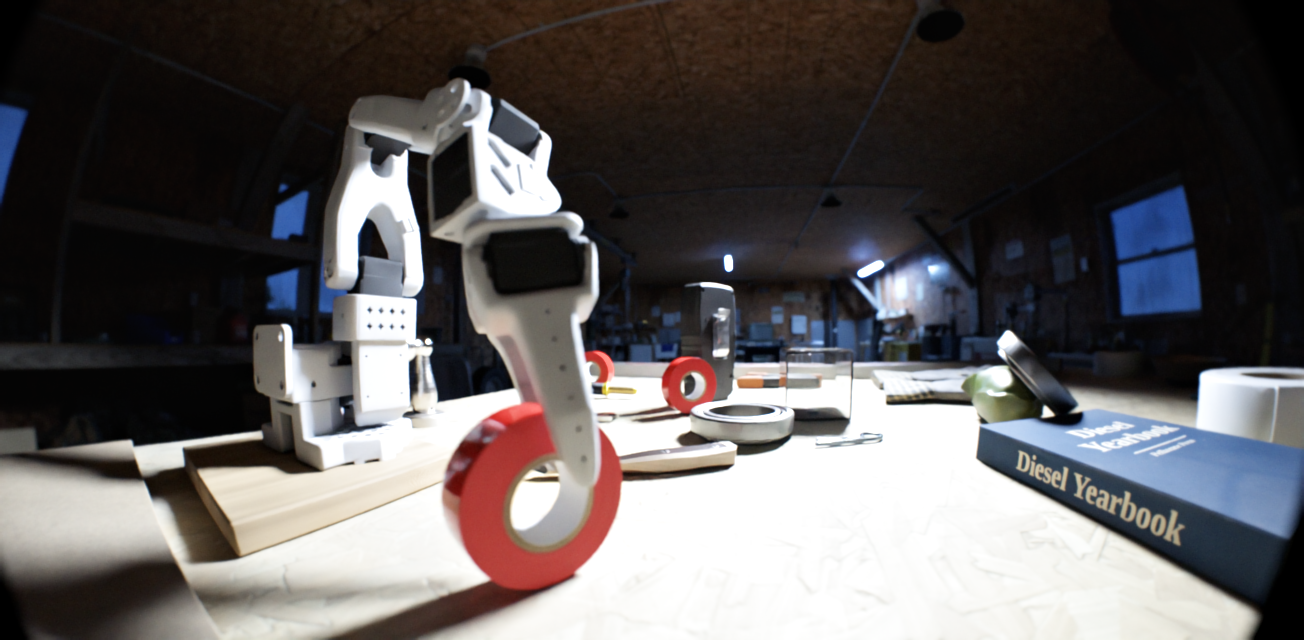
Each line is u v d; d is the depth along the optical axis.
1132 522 0.061
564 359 0.116
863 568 0.114
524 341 0.116
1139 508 0.059
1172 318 0.911
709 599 0.109
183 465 0.132
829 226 4.604
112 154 0.740
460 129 0.127
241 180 1.752
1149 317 1.160
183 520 0.085
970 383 0.315
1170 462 0.060
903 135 2.165
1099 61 0.764
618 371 0.877
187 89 0.959
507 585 0.104
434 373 2.664
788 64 1.656
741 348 9.530
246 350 1.350
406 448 0.217
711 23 1.412
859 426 0.334
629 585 0.120
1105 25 0.557
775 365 0.787
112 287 0.892
